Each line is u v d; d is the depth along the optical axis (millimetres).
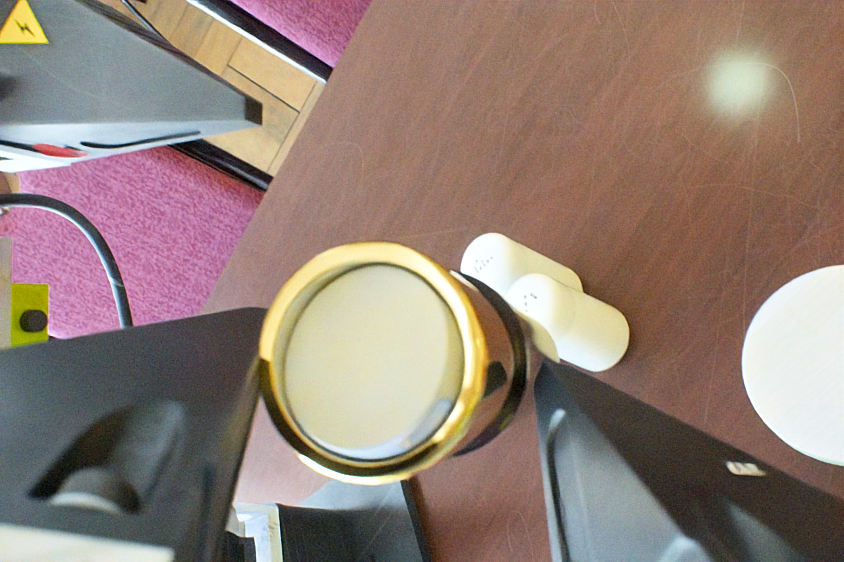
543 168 570
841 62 439
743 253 446
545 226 553
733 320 438
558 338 434
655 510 70
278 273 771
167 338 87
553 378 107
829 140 431
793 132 446
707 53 502
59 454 56
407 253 85
